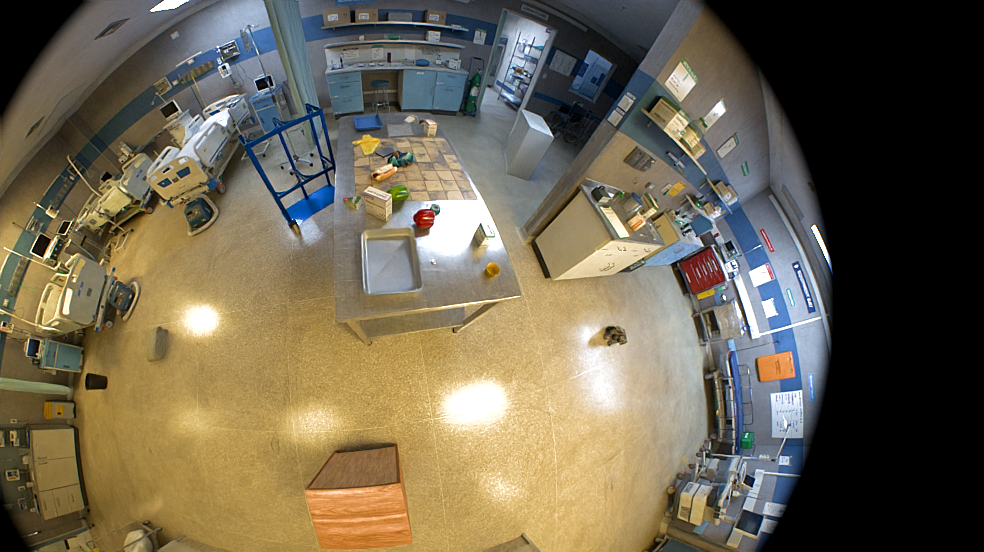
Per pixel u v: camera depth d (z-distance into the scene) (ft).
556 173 8.125
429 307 2.516
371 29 5.153
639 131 1.810
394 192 2.810
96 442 3.116
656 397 4.476
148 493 3.060
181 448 3.938
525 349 5.219
